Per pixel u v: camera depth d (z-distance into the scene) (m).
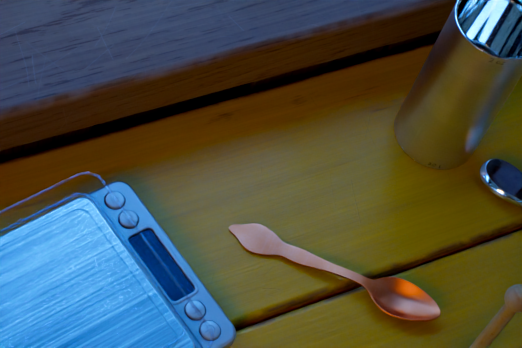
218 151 0.745
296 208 0.735
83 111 0.698
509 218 0.762
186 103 0.781
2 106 0.670
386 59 0.806
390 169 0.763
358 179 0.755
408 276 0.727
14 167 0.712
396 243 0.737
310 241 0.726
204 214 0.721
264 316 0.699
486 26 0.735
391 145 0.772
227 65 0.725
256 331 0.690
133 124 0.774
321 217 0.736
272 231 0.724
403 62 0.808
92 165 0.723
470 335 0.716
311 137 0.763
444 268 0.735
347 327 0.702
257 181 0.740
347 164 0.759
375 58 0.836
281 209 0.733
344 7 0.754
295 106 0.773
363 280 0.711
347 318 0.705
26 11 0.705
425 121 0.744
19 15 0.703
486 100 0.716
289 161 0.751
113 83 0.693
